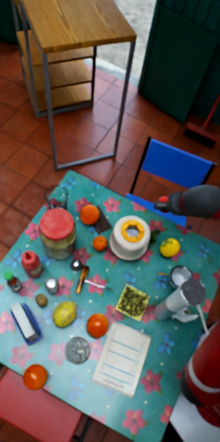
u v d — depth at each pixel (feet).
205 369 2.185
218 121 8.643
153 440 3.111
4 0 8.287
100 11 5.223
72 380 3.299
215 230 7.176
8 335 3.434
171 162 4.851
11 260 3.830
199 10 6.563
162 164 4.941
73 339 3.468
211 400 2.496
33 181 7.247
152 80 8.323
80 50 7.233
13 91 8.513
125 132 8.258
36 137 7.853
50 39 4.704
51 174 7.392
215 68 7.459
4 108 8.189
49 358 3.374
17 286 3.459
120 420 3.167
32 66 6.853
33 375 3.055
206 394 2.398
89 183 4.475
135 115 8.584
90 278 3.833
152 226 4.263
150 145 4.773
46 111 8.294
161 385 3.368
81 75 7.876
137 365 3.431
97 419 3.149
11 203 6.922
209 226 7.208
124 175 7.613
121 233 3.660
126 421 3.168
